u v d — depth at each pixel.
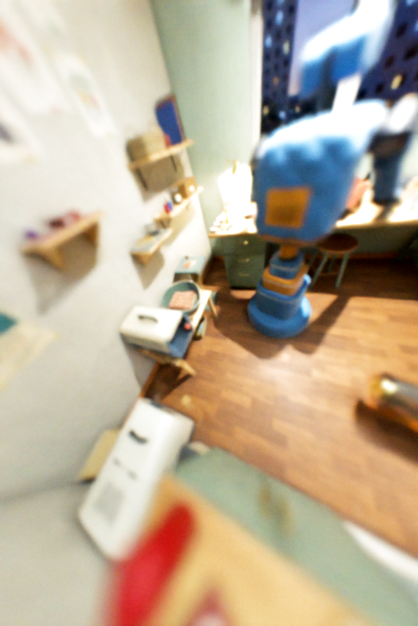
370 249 1.598
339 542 0.445
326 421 0.945
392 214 0.910
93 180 0.792
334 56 0.462
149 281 1.237
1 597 0.419
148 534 0.254
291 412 1.014
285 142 0.564
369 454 0.822
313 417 0.971
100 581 0.529
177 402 1.232
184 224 1.591
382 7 0.391
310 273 1.745
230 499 0.422
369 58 0.451
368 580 0.339
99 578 0.536
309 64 0.505
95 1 0.712
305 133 0.519
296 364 1.188
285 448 0.916
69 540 0.604
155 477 0.728
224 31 0.949
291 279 1.015
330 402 0.996
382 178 0.596
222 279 2.078
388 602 0.301
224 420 1.078
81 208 0.760
